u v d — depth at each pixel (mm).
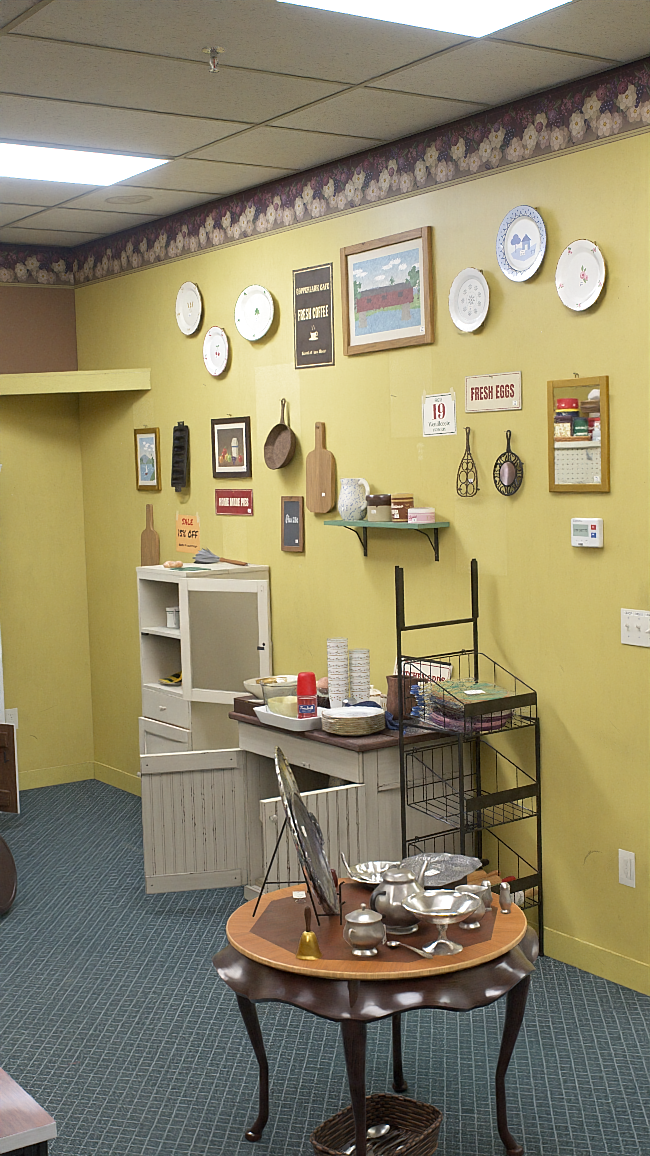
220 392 6667
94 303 7707
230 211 6479
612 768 4727
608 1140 3683
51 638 7935
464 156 5125
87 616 8051
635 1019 4459
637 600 4582
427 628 5495
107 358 7623
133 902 5799
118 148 5473
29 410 7797
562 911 4976
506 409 5026
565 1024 4436
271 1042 4365
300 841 3481
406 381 5497
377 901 3509
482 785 5288
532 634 5004
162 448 7179
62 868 6319
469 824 5295
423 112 5047
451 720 4843
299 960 3353
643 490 4528
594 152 4602
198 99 4773
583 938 4898
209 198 6571
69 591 7982
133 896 5880
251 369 6426
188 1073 4161
